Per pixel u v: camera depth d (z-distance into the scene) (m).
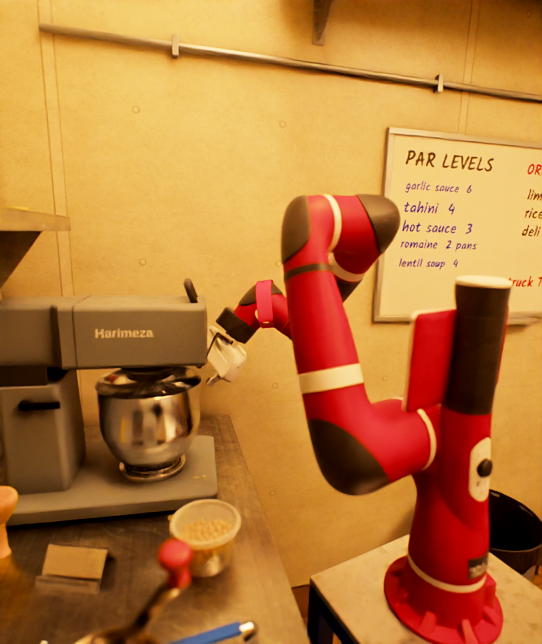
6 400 0.802
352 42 1.225
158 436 0.844
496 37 1.337
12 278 1.128
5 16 1.004
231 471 1.021
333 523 1.585
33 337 0.802
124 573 0.708
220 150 1.195
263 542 0.788
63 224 0.967
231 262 1.272
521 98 1.392
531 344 1.649
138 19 1.076
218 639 0.572
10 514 0.725
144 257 1.204
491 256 1.497
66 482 0.859
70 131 1.090
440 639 0.699
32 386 0.808
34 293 1.150
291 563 1.575
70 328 0.791
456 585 0.706
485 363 0.650
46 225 0.828
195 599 0.661
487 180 1.426
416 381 0.647
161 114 1.136
